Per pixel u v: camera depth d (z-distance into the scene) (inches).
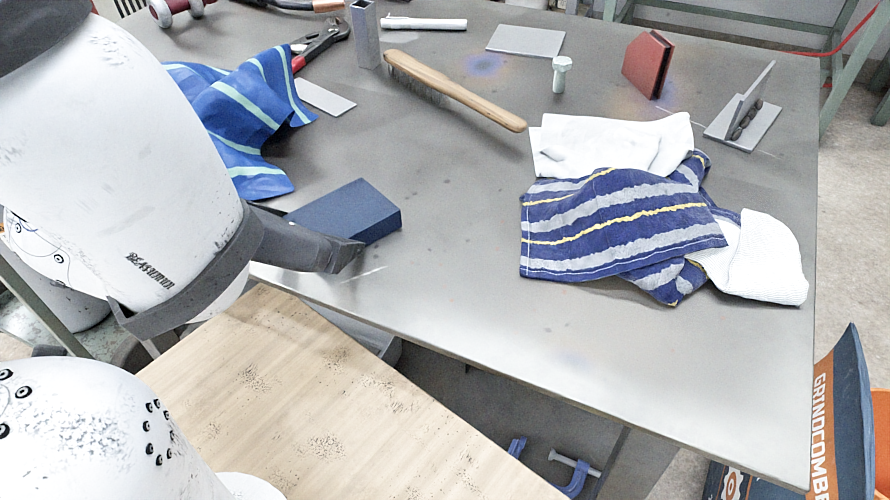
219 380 19.92
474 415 42.58
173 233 9.26
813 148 25.91
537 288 20.29
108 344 53.47
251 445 18.22
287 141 26.96
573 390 17.41
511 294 20.12
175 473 8.76
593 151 25.21
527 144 26.47
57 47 7.09
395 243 22.03
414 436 18.35
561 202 21.35
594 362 18.10
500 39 33.67
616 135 25.75
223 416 18.95
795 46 95.50
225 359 20.54
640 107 28.53
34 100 6.92
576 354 18.31
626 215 19.75
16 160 7.15
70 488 7.04
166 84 8.41
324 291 20.37
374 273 20.94
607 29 34.81
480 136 26.99
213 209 9.96
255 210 16.45
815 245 21.57
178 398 19.45
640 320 19.22
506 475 17.40
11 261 45.79
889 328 59.52
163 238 9.12
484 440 18.21
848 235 69.36
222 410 19.11
